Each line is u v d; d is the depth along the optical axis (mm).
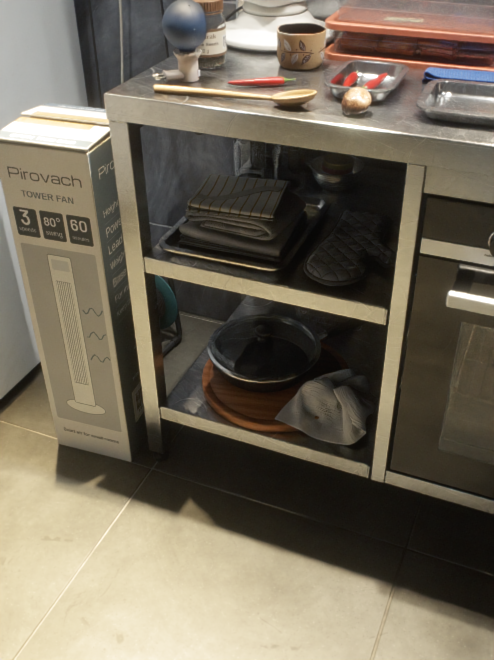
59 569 1518
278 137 1181
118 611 1438
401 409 1385
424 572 1502
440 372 1305
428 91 1185
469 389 1411
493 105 1189
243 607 1442
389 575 1497
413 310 1259
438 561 1523
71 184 1368
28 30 1691
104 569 1517
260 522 1611
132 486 1700
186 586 1482
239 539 1575
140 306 1506
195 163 1971
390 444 1463
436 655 1356
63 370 1659
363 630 1399
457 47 1367
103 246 1437
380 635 1391
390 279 1354
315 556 1537
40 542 1574
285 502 1656
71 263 1475
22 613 1437
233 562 1527
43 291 1544
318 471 1731
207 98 1238
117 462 1762
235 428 1594
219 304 2204
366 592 1466
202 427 1634
